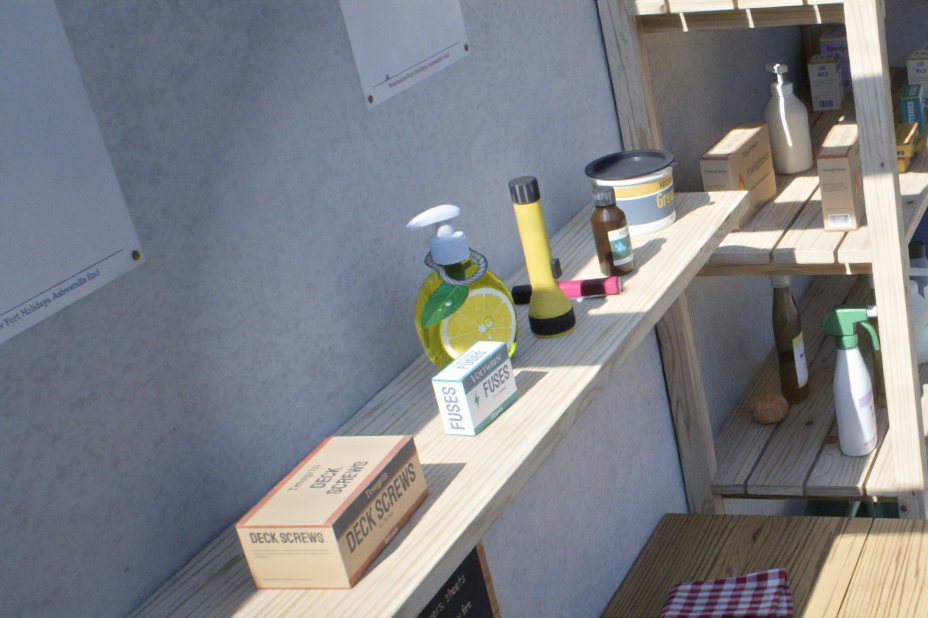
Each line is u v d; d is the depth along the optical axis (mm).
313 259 1244
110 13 1022
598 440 1816
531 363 1357
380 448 1105
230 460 1139
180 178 1087
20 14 947
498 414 1261
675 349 2005
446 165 1459
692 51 2155
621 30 1819
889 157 1815
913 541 1893
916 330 2348
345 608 1007
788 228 2002
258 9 1177
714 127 2249
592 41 1806
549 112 1687
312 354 1241
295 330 1219
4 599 932
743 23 1822
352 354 1298
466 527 1093
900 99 2314
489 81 1547
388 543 1080
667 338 2000
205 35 1116
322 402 1255
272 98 1192
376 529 1063
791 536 1936
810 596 1803
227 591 1045
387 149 1356
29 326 950
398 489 1096
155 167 1062
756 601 1768
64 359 979
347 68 1295
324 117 1261
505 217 1580
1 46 933
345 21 1292
